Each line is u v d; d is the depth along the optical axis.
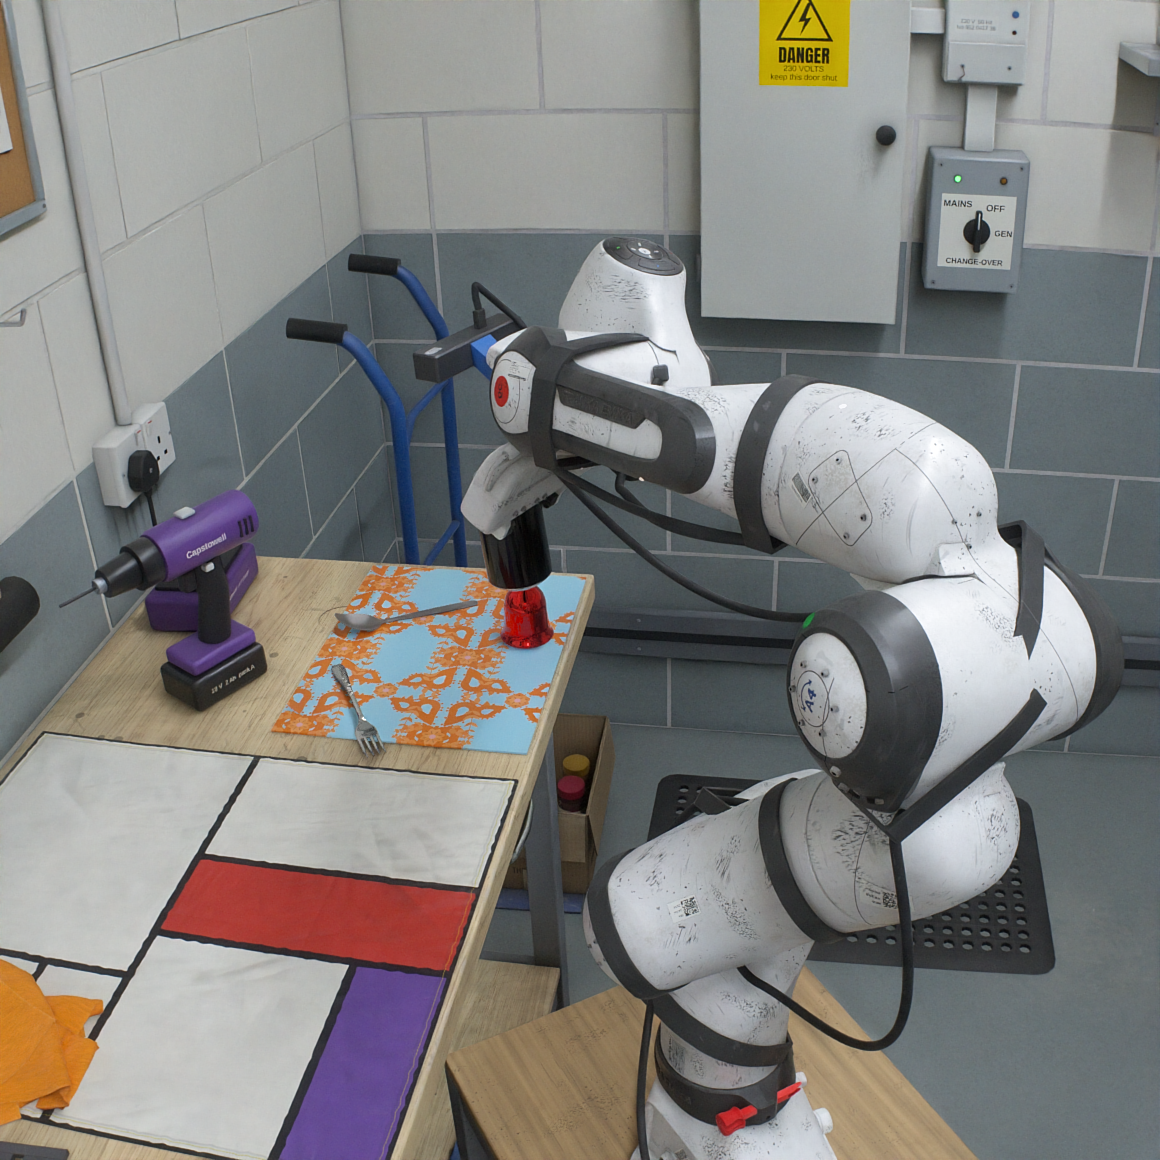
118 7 1.479
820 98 2.036
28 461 1.391
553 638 1.549
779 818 0.829
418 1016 1.049
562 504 2.645
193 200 1.735
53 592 1.460
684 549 2.647
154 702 1.466
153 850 1.239
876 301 2.195
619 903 0.901
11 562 1.370
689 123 2.208
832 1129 1.143
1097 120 2.067
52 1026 1.008
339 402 2.370
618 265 0.989
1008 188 2.073
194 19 1.677
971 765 0.680
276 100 1.978
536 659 1.511
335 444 2.364
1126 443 2.353
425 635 1.566
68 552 1.488
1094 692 0.712
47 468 1.431
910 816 0.686
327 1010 1.056
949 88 2.092
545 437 0.925
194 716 1.439
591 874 2.434
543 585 1.660
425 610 1.613
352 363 2.432
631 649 2.768
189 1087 0.983
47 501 1.441
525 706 1.429
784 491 0.773
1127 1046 2.026
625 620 2.734
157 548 1.349
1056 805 2.583
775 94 2.046
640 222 2.317
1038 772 2.681
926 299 2.290
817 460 0.748
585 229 2.345
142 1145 0.933
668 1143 1.082
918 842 0.712
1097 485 2.407
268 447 2.062
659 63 2.163
